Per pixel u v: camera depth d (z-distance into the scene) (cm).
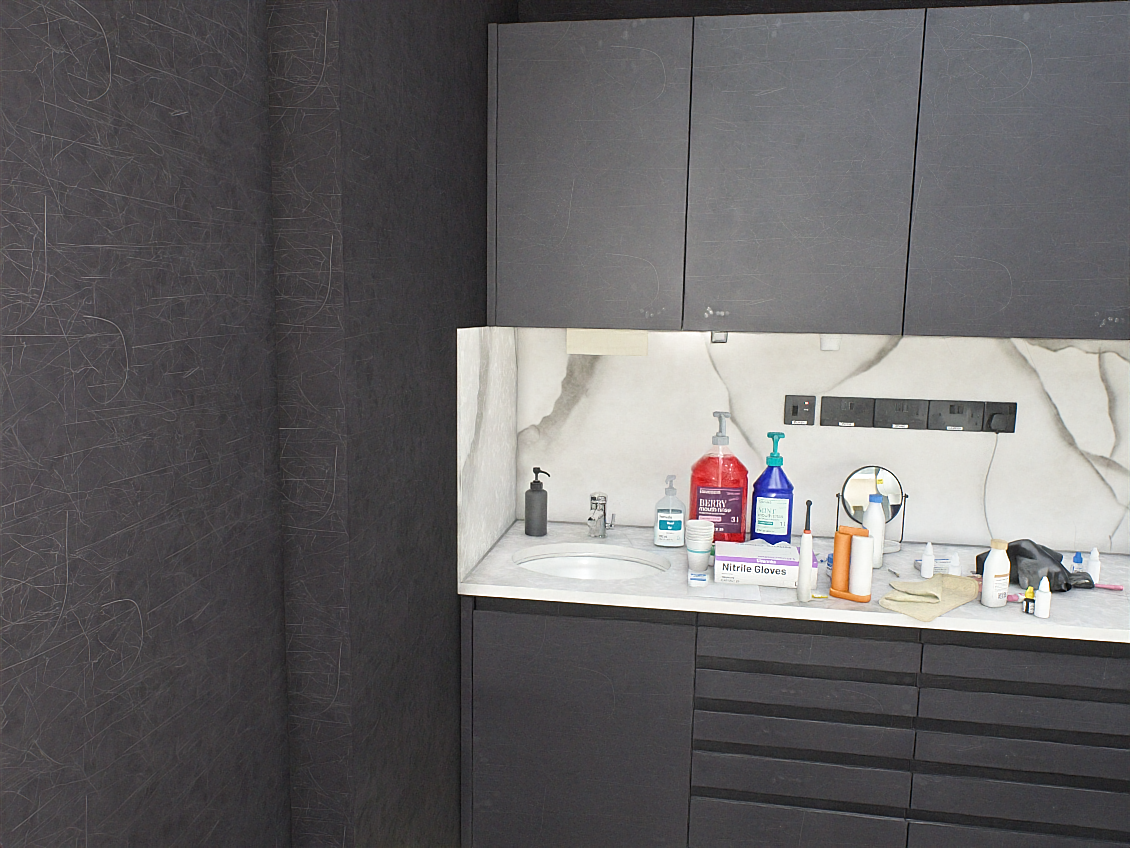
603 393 250.4
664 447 249.7
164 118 103.8
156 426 104.6
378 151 142.1
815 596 194.0
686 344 244.6
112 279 95.8
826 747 193.8
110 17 93.8
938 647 186.6
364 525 142.5
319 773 142.8
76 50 89.0
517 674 203.6
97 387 94.1
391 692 158.7
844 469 242.2
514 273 214.6
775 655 192.7
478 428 211.0
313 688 140.8
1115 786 187.7
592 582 202.6
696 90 201.5
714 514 232.6
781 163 200.7
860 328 202.9
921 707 189.0
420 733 177.1
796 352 239.9
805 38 196.1
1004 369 231.7
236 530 123.9
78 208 90.2
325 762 142.3
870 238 199.8
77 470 91.5
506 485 245.0
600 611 201.4
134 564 101.5
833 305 203.2
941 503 239.2
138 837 104.3
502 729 206.2
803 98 197.9
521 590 198.4
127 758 101.6
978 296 197.7
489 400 221.0
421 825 180.3
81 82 89.9
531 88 207.6
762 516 235.9
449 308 185.7
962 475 237.2
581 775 204.5
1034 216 193.5
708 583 203.0
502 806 209.0
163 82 103.4
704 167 203.6
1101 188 190.5
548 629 200.7
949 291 198.6
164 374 105.8
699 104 201.8
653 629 196.5
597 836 206.0
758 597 193.8
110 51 94.0
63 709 90.8
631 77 203.5
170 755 110.1
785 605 189.1
